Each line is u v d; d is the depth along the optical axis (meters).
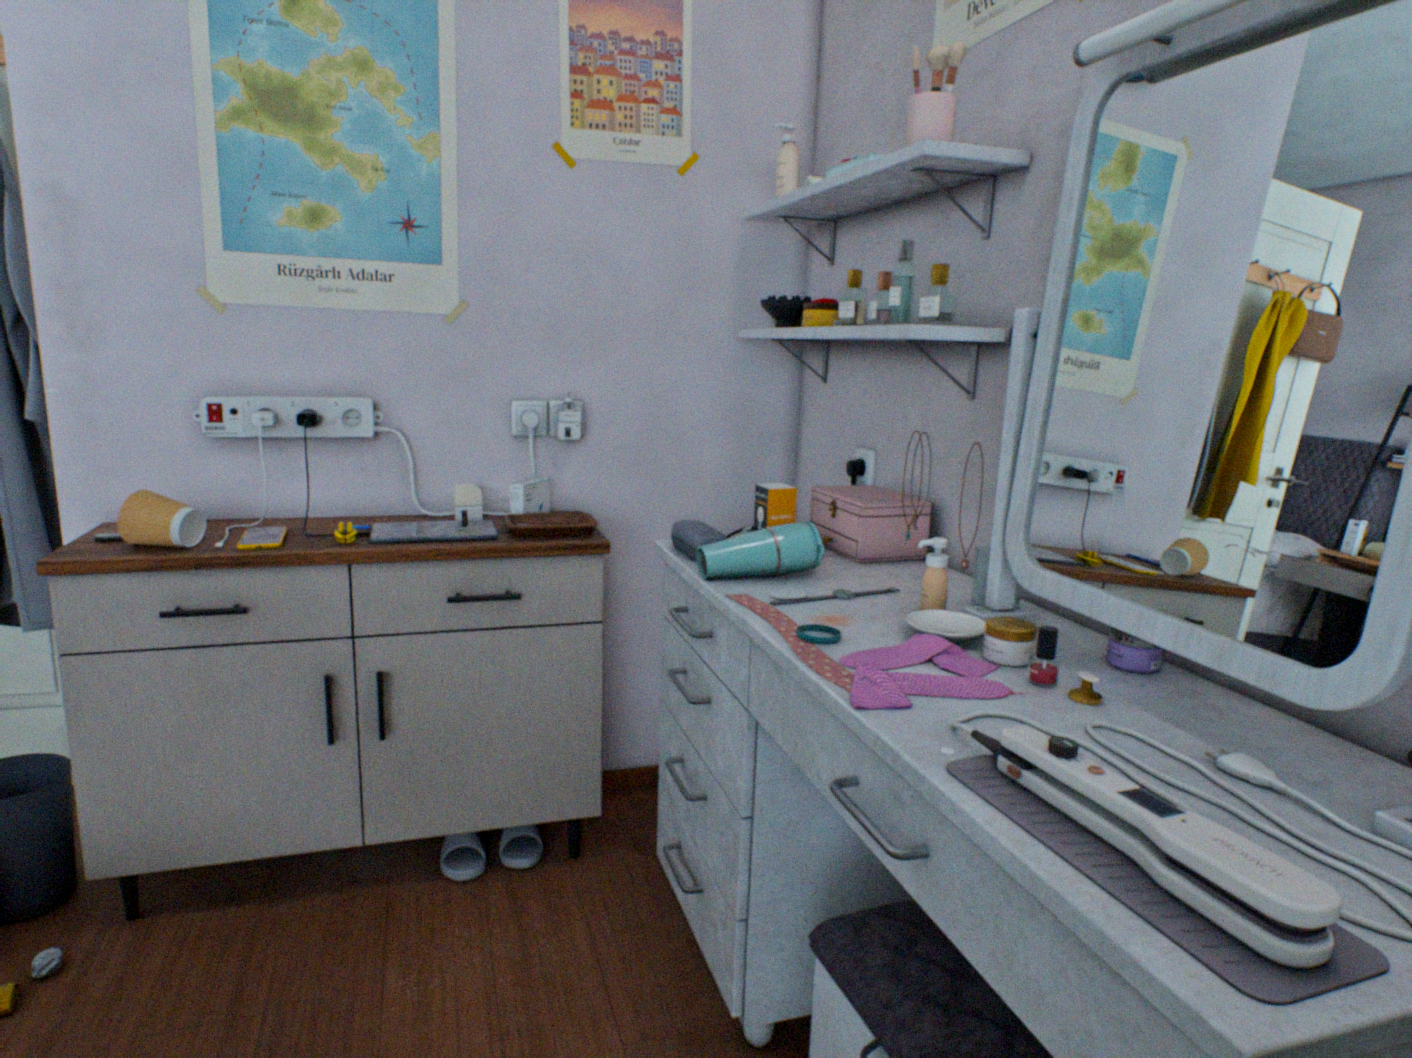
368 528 1.853
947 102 1.411
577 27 1.924
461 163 1.913
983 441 1.522
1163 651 1.163
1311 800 0.765
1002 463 1.223
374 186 1.872
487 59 1.886
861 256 1.918
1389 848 0.707
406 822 1.814
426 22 1.838
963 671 1.066
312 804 1.750
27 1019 1.494
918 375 1.714
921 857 0.839
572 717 1.874
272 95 1.784
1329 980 0.551
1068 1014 0.662
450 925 1.768
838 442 2.052
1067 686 1.038
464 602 1.756
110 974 1.604
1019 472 1.177
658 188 2.046
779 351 2.216
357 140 1.845
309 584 1.663
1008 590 1.251
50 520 2.076
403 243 1.911
